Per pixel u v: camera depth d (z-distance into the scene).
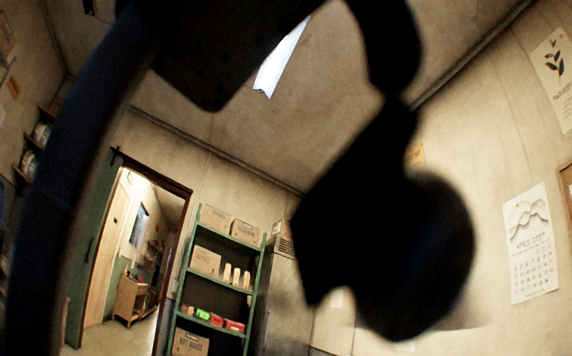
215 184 2.831
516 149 0.721
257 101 2.125
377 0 0.076
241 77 0.161
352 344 1.610
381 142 0.056
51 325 0.054
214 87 0.174
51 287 0.058
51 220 0.064
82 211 0.089
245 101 2.155
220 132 2.638
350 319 1.754
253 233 2.527
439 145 1.338
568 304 0.245
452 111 1.258
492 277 0.741
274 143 2.593
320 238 0.073
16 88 0.977
